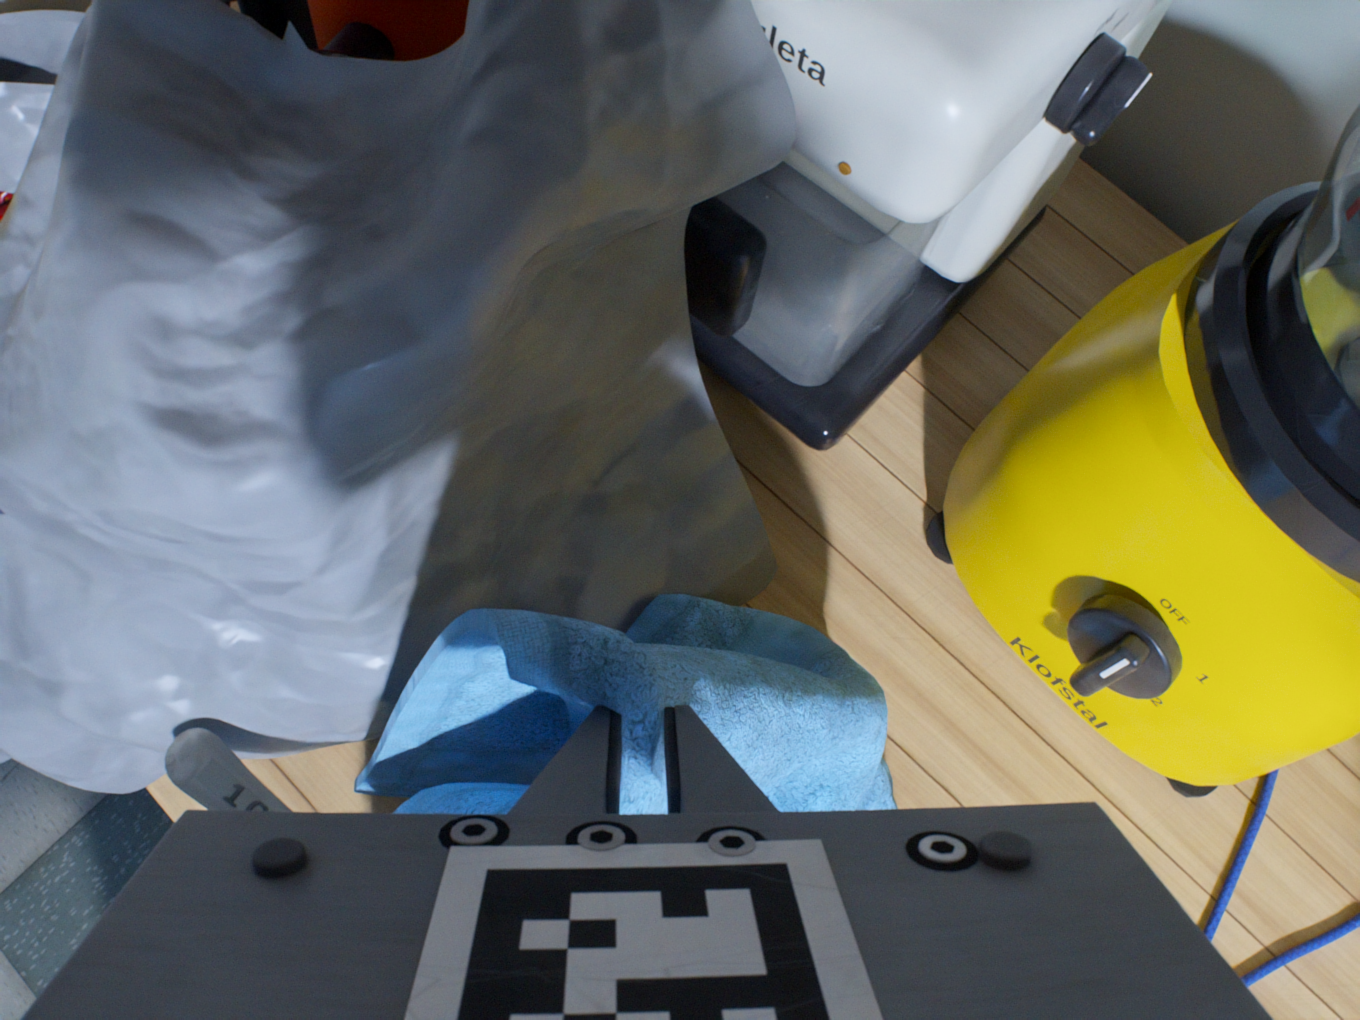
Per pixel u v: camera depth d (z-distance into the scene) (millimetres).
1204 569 274
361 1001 89
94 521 243
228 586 264
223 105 241
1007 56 227
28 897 1144
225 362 229
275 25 308
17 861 1156
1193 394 262
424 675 220
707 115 223
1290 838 360
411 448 250
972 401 411
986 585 352
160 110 232
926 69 224
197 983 90
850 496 393
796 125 244
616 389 316
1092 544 299
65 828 1175
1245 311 253
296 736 306
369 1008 88
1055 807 123
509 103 200
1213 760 323
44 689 292
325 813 121
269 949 95
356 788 304
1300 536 247
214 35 241
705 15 219
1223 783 344
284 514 232
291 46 255
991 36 227
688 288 340
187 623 280
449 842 115
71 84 272
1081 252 442
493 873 109
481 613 188
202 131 237
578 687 188
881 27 226
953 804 357
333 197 242
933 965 95
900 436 403
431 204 208
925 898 105
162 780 339
